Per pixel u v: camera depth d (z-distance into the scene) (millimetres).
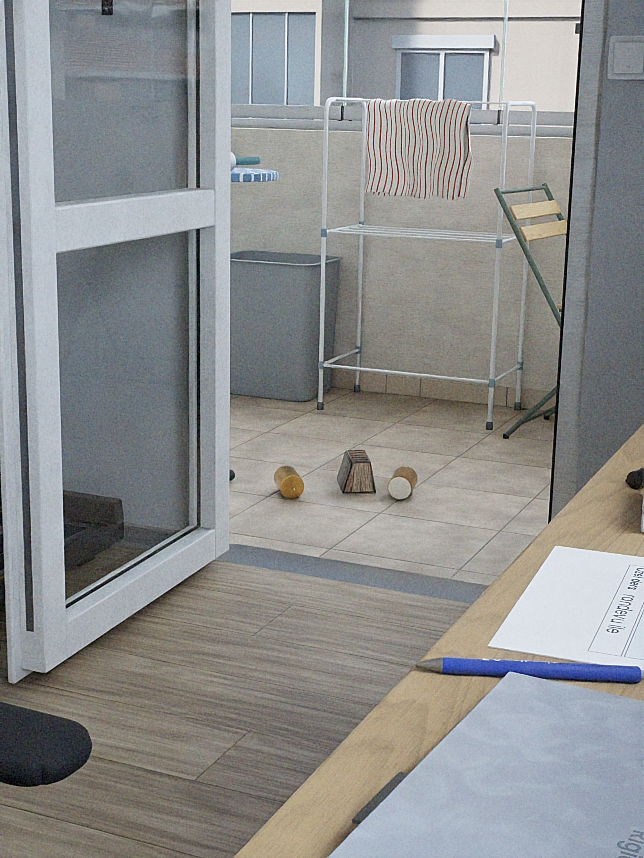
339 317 5081
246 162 3500
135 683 2527
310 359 4857
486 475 3981
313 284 4781
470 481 3915
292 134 5002
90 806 2090
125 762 2228
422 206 4857
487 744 667
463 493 3793
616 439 2753
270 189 5085
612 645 838
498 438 4422
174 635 2755
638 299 2675
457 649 829
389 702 755
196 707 2433
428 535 3420
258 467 4016
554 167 4637
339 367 4711
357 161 4921
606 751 663
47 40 2271
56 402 2414
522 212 4298
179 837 2008
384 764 684
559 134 4655
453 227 4827
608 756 658
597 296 2707
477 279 4832
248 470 3981
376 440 4363
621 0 2571
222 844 1991
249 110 5121
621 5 2573
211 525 3095
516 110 4714
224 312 3014
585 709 708
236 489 3786
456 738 672
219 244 2954
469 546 3343
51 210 2334
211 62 2851
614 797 619
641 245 2651
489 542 3376
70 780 2167
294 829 622
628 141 2620
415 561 3226
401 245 4921
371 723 729
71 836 2005
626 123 2614
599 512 1114
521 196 4705
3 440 2375
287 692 2502
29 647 2480
